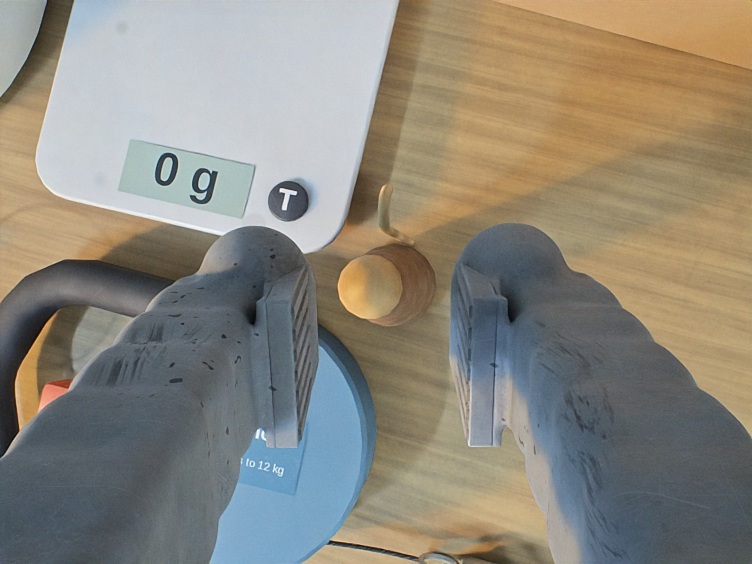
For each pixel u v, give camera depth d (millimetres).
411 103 298
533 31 294
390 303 207
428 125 297
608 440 93
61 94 299
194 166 289
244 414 141
